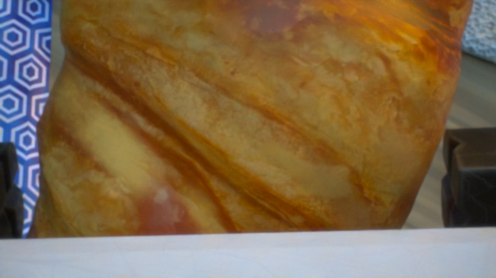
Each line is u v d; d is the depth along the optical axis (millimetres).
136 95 183
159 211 183
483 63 415
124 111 186
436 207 392
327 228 182
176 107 179
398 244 151
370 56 177
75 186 188
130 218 183
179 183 183
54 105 194
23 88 431
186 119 179
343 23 176
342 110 176
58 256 151
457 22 192
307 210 180
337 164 178
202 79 177
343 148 178
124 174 185
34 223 199
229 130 176
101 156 186
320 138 177
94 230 185
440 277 144
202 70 177
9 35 440
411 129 182
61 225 190
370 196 182
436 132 188
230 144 177
